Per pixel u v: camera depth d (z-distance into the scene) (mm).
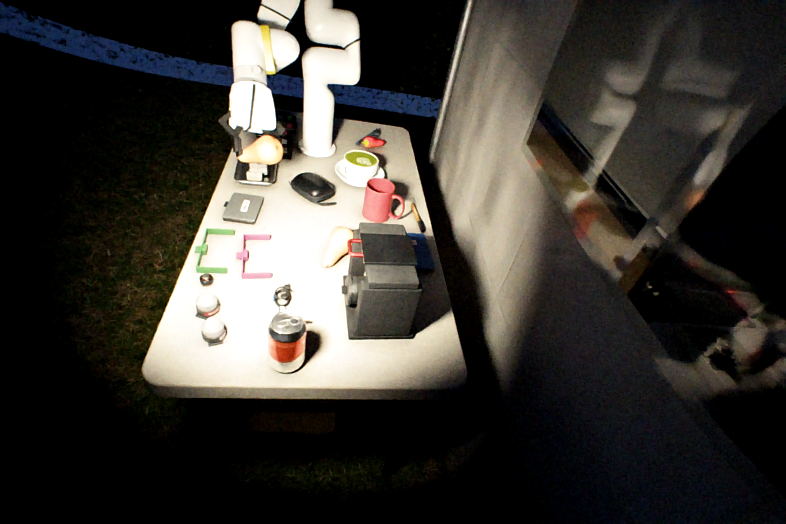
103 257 1909
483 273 1262
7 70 2939
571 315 820
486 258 1248
